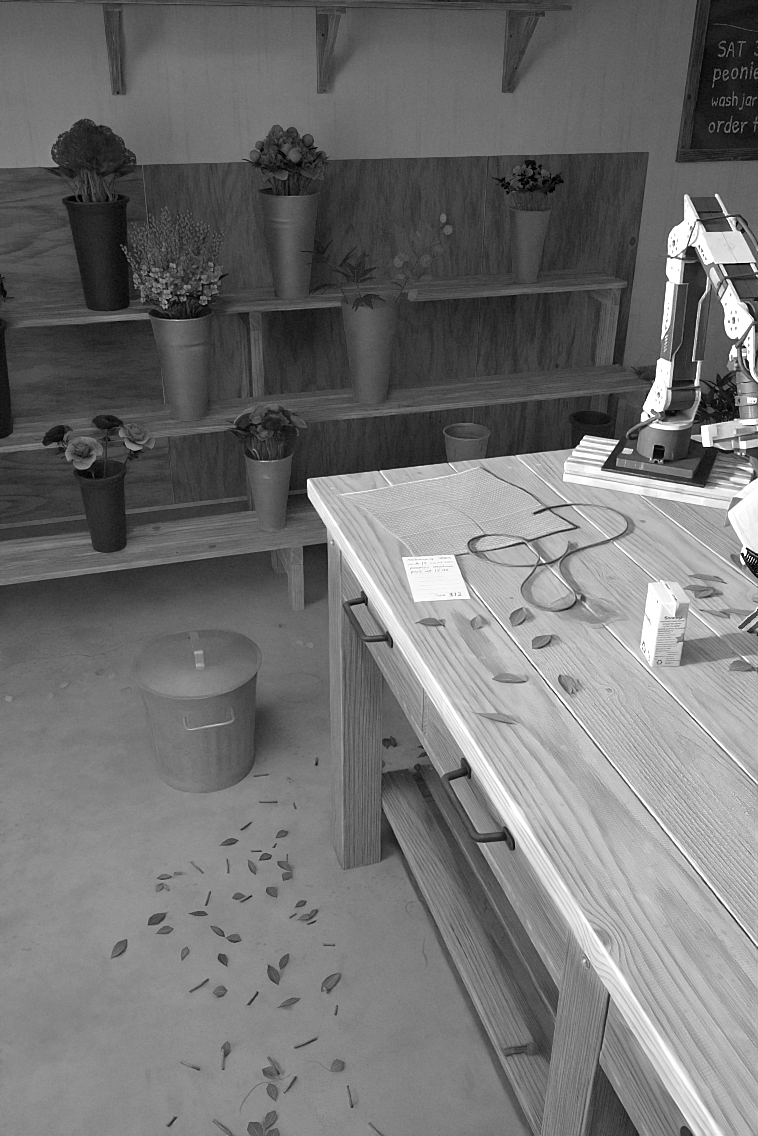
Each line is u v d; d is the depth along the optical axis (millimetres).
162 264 2915
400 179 3637
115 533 3051
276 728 2736
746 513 1623
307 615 3255
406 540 1720
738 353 1559
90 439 2855
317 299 3394
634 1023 928
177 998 1982
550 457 2060
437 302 3888
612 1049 1059
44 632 3146
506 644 1442
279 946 2095
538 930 1212
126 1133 1741
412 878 2266
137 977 2024
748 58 3826
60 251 3402
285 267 3337
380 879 2262
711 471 1902
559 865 1066
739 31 3769
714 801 1157
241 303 3334
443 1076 1842
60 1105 1785
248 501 3851
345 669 2035
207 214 3491
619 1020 1033
